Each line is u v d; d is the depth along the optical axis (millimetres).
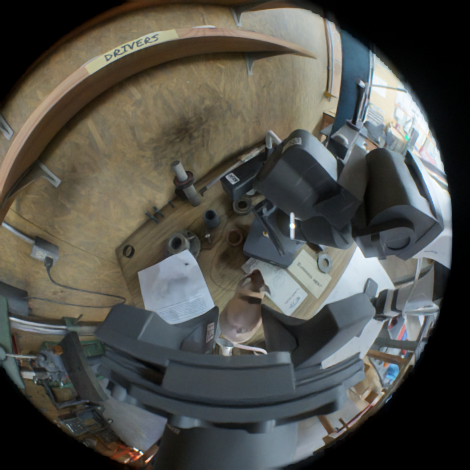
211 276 377
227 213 445
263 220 209
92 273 489
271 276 336
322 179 72
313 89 404
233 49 143
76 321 351
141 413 596
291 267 330
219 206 463
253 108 402
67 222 292
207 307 342
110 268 552
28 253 202
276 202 110
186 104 289
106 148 255
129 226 483
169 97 248
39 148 92
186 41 59
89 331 413
